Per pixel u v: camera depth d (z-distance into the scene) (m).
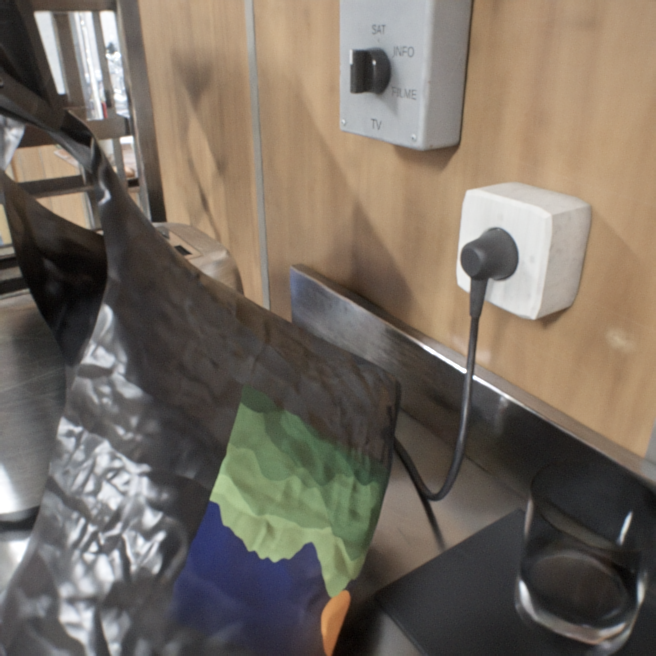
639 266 0.411
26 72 0.255
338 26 0.614
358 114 0.548
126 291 0.313
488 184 0.503
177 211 1.168
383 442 0.432
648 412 0.434
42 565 0.315
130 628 0.301
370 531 0.389
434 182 0.556
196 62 0.921
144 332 0.316
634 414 0.444
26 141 0.691
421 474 0.563
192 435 0.321
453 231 0.552
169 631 0.302
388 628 0.422
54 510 0.320
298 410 0.384
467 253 0.439
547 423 0.488
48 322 0.342
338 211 0.702
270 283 0.904
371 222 0.653
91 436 0.314
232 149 0.894
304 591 0.335
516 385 0.536
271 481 0.346
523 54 0.444
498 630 0.416
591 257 0.440
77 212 1.993
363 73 0.499
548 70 0.431
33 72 0.253
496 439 0.543
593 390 0.469
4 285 0.494
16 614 0.312
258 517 0.332
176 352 0.325
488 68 0.473
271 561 0.329
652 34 0.366
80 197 1.892
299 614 0.328
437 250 0.577
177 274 0.338
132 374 0.312
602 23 0.390
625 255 0.418
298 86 0.704
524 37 0.440
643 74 0.377
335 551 0.359
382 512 0.521
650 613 0.427
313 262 0.780
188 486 0.314
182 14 0.919
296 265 0.792
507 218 0.436
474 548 0.480
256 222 0.890
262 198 0.849
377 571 0.466
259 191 0.851
